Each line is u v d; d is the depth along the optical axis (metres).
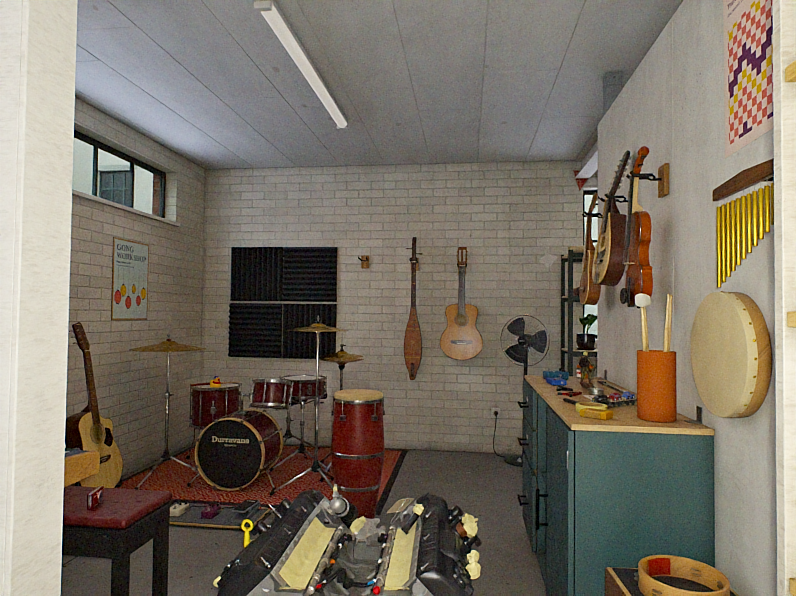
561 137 4.065
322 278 4.891
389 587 1.405
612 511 1.634
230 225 5.051
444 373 4.752
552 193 4.676
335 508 1.833
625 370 2.511
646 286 1.911
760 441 1.355
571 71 2.968
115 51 2.801
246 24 2.524
